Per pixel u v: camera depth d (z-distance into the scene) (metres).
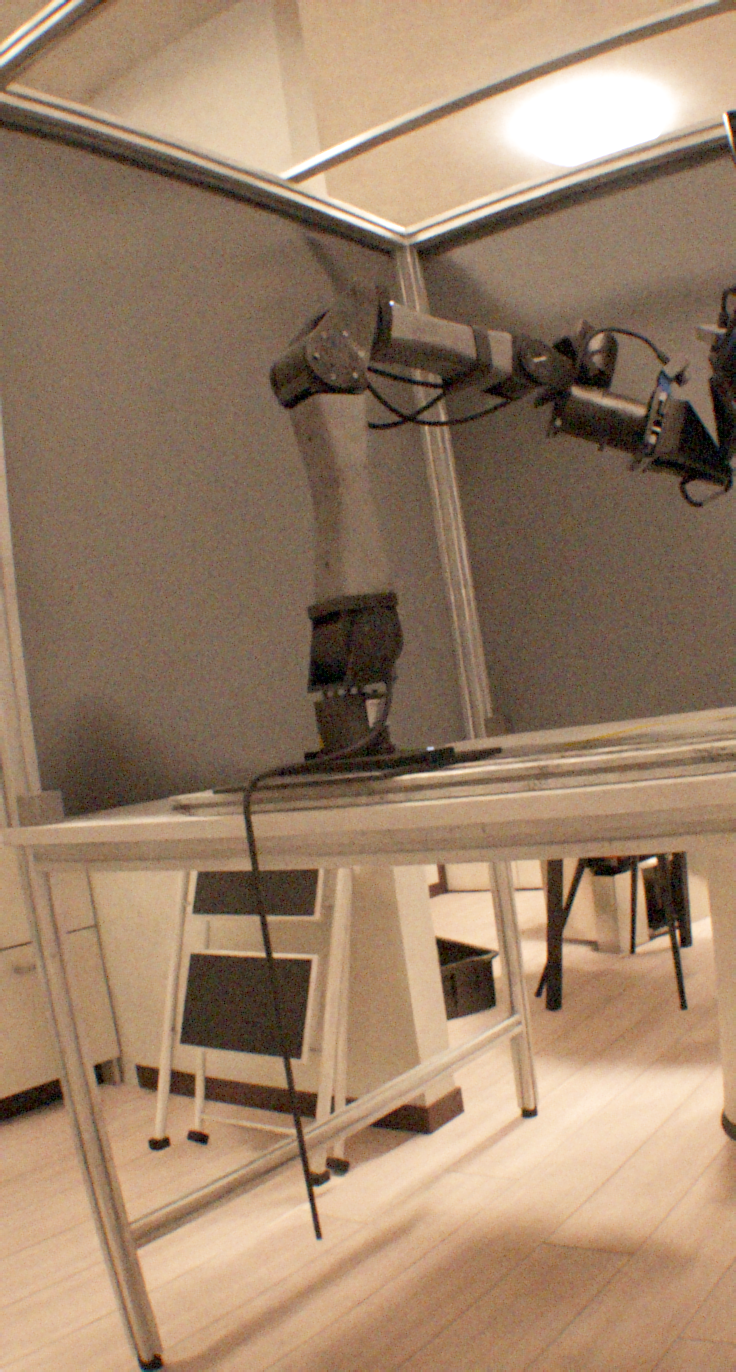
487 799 0.823
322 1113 1.769
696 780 0.723
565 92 2.645
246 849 0.999
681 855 3.020
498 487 1.968
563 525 1.896
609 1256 1.364
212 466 1.565
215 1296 1.392
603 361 1.190
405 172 3.070
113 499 1.408
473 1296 1.315
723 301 1.104
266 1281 1.429
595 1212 1.514
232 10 2.082
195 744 1.474
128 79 2.286
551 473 1.902
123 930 2.440
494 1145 1.856
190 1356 1.220
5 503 1.221
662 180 1.718
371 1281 1.399
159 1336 1.202
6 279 1.293
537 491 1.921
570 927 3.341
